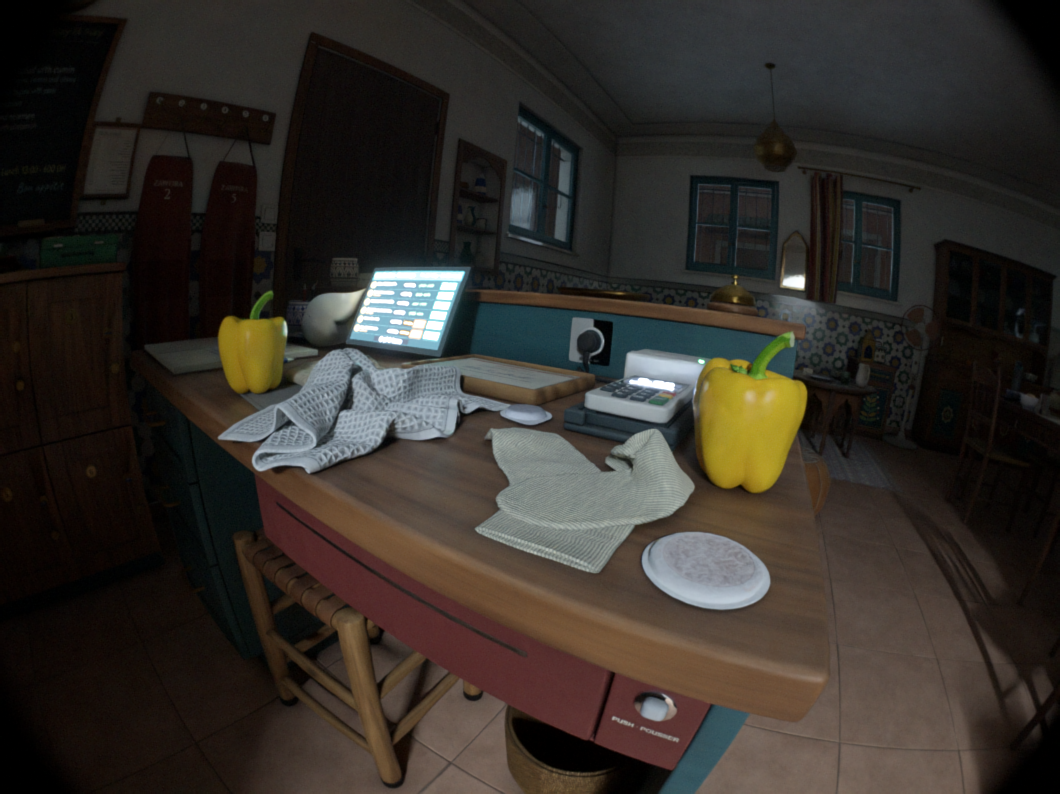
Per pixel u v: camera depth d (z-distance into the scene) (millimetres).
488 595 199
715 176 4039
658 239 4488
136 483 921
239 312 1468
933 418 2878
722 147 3900
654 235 4502
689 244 4368
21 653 399
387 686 565
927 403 3003
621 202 4618
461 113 2348
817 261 3485
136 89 811
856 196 3312
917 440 3144
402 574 268
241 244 1409
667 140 4188
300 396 324
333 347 882
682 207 4279
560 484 285
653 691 186
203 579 744
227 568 676
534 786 506
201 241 1254
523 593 187
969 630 814
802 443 2996
